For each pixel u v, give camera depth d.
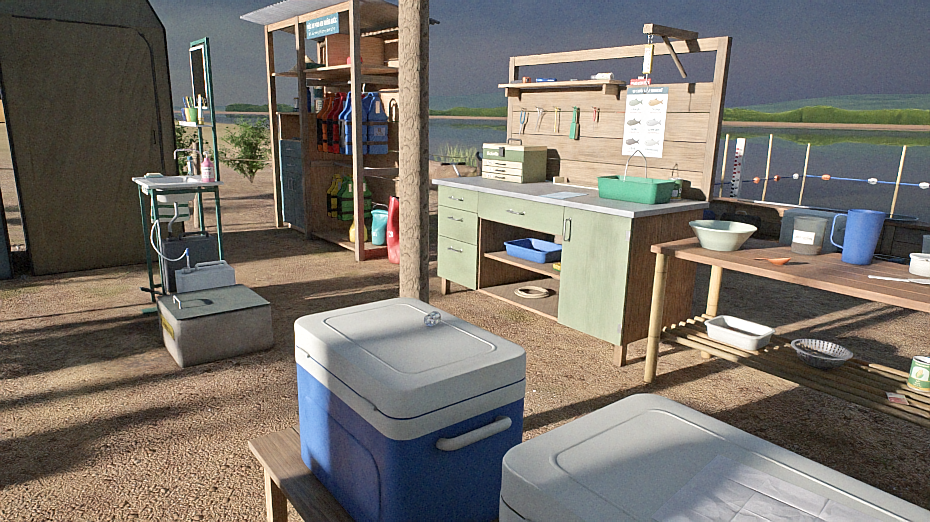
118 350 3.163
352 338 1.368
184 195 3.638
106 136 4.636
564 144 3.995
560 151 4.032
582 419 0.978
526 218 3.450
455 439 1.167
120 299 4.015
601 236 3.027
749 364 2.546
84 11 4.411
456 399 1.197
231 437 2.339
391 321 1.487
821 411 2.654
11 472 2.085
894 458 2.291
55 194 4.506
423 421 1.152
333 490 1.410
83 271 4.690
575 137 3.871
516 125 4.339
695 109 3.216
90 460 2.166
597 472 0.832
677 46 3.251
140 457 2.191
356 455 1.269
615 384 2.882
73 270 4.713
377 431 1.179
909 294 2.051
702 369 3.079
